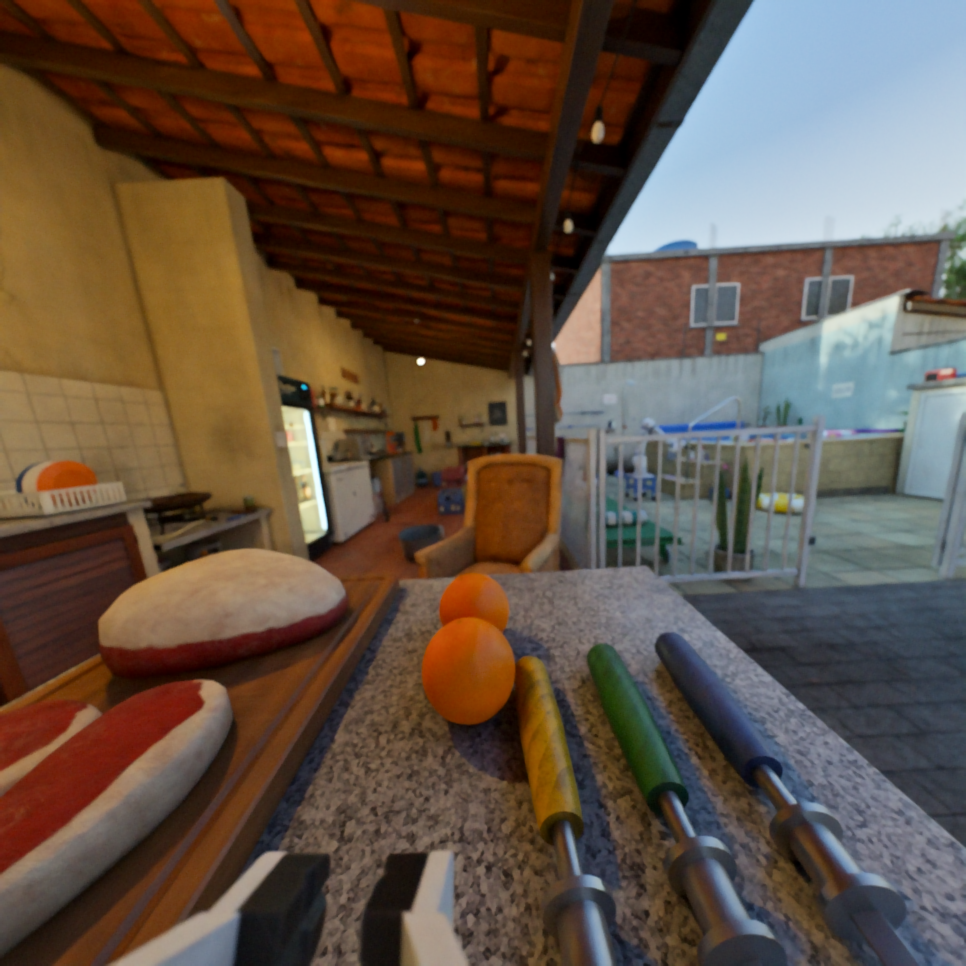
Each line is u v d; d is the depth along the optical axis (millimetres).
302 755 243
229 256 2297
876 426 5366
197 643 303
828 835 162
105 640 296
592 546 2143
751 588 2234
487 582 355
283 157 2169
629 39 1175
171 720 220
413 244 2753
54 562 1372
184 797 199
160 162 2438
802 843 164
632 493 5650
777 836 171
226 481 2594
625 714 234
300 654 332
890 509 3835
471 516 1992
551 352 2454
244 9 1407
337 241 3088
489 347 5894
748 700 275
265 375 2506
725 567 2361
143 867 168
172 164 2441
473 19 1185
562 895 145
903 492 4423
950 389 3906
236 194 2321
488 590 346
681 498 5021
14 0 1470
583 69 1175
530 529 1790
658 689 292
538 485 1813
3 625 1219
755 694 281
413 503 5942
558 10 1158
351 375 5697
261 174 2184
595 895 145
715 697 242
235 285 2332
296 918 64
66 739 224
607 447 7908
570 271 2792
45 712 248
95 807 168
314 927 70
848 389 5754
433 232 2765
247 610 321
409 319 4811
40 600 1326
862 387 5536
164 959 53
